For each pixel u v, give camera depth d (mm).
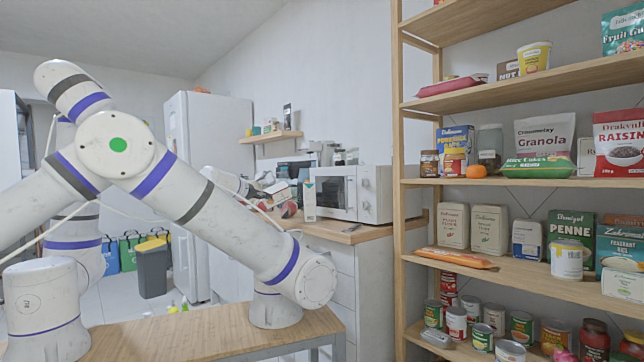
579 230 978
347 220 1480
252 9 2423
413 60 1519
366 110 1781
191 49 3168
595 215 962
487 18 1107
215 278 2481
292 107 2378
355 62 1827
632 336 890
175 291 2927
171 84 4055
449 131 1276
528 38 1135
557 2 1011
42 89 823
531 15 1094
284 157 2512
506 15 1089
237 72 3122
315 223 1423
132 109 3778
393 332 1336
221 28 2727
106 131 562
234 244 746
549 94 1020
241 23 2646
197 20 2572
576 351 1076
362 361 1210
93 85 878
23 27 2604
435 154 1174
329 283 893
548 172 857
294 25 2294
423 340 1165
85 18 2486
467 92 974
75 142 540
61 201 667
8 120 2316
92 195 701
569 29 1041
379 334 1274
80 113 845
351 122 1883
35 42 2899
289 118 2253
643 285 729
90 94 856
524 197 1175
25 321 786
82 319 2408
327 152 1881
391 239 1309
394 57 1182
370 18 1718
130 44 3005
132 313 2488
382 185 1284
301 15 2219
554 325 1051
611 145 842
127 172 584
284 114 2291
